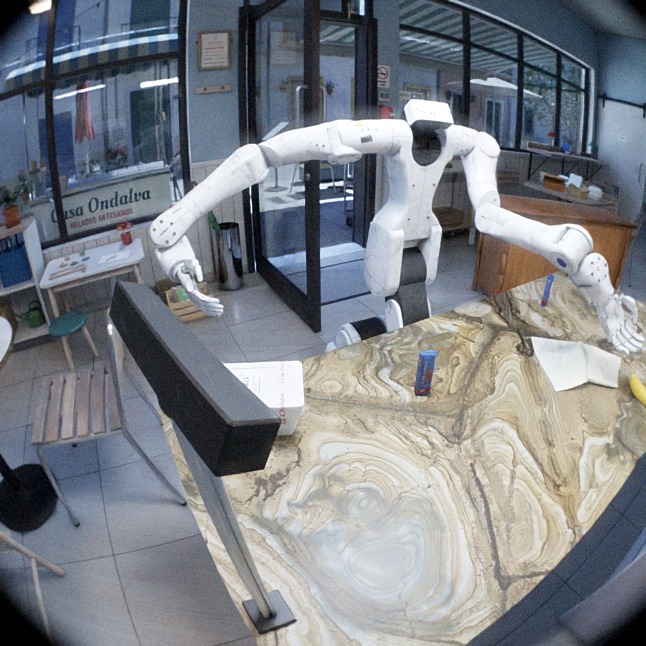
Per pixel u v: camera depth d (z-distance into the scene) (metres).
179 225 0.969
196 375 0.161
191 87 2.283
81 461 1.434
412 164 1.034
